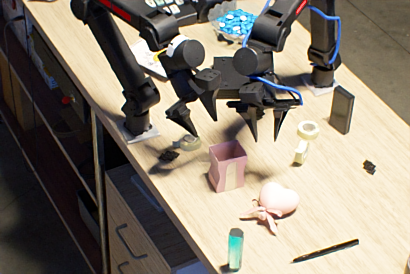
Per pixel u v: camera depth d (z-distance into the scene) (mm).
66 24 2670
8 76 3509
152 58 2533
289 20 2020
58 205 3261
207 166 2228
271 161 2249
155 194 2189
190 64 1995
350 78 2514
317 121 2370
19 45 3322
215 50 2592
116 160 2871
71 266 3218
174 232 2444
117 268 2664
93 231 3119
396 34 4380
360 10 4528
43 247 3281
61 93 3116
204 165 2231
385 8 4553
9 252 3256
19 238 3309
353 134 2335
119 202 2578
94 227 3086
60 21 2681
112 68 2223
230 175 2134
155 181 2183
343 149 2291
